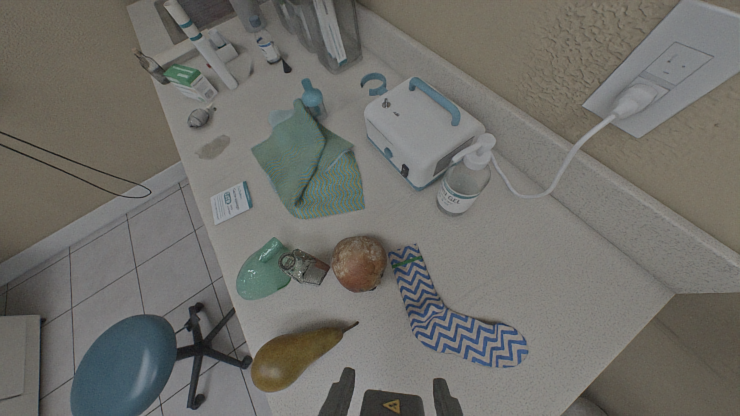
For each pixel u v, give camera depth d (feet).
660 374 1.566
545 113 1.198
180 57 2.430
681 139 0.840
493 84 1.355
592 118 1.035
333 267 1.237
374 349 1.167
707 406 1.401
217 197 1.668
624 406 2.156
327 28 1.860
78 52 3.324
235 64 2.357
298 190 1.538
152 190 5.426
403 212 1.461
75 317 4.517
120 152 4.528
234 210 1.603
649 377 1.668
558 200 1.367
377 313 1.235
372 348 1.170
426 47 1.612
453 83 1.529
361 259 1.169
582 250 1.247
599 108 0.979
